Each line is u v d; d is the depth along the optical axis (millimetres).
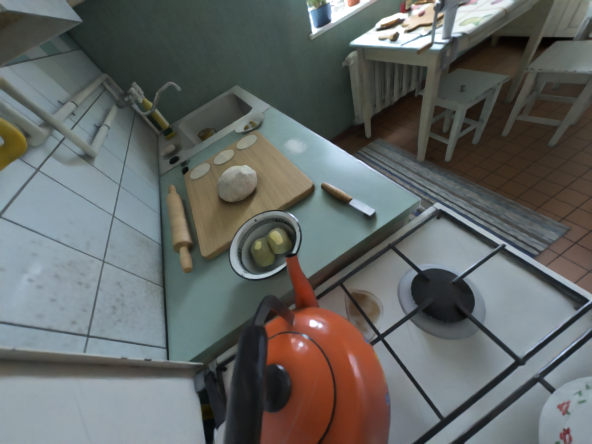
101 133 640
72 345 285
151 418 273
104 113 813
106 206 511
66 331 289
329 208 497
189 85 1281
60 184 428
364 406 204
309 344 230
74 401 219
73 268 349
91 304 341
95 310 341
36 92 529
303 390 198
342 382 210
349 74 1707
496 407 246
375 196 473
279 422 191
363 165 544
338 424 193
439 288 335
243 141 803
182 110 1340
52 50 738
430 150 1599
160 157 1057
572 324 284
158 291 497
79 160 522
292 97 1609
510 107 1588
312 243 455
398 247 426
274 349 233
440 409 279
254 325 173
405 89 1913
